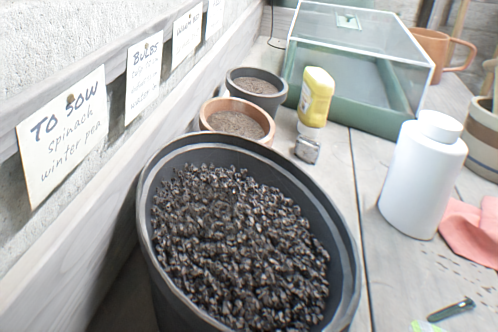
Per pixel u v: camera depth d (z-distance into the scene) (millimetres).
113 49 296
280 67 913
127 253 386
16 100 207
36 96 217
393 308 344
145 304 345
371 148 587
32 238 262
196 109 562
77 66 256
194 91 532
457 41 803
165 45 450
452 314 336
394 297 354
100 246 320
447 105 729
